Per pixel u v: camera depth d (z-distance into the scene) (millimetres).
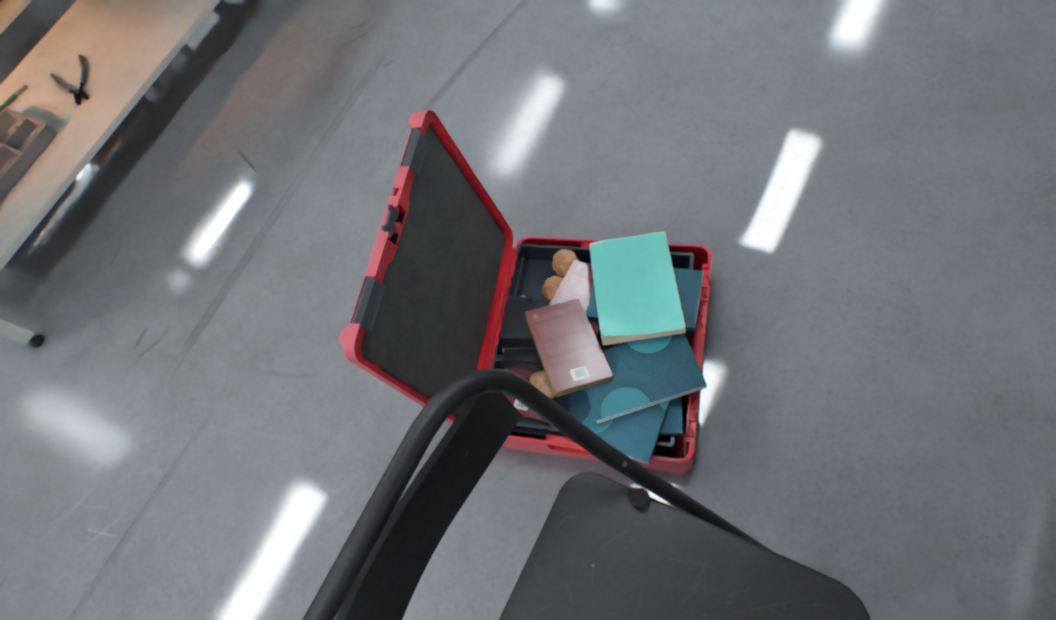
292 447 1437
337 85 1888
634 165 1537
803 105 1498
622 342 1192
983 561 1062
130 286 1748
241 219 1756
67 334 1729
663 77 1625
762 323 1309
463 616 1210
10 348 1755
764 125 1500
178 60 2111
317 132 1827
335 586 491
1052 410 1128
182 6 1881
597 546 775
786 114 1499
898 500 1125
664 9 1718
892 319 1254
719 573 734
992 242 1271
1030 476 1095
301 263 1646
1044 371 1156
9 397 1684
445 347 1140
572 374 1126
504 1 1872
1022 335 1189
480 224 1249
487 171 1630
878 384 1211
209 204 1807
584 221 1505
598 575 762
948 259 1277
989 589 1044
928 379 1195
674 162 1515
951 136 1382
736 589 723
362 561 502
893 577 1081
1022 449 1114
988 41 1456
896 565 1087
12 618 1421
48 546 1475
